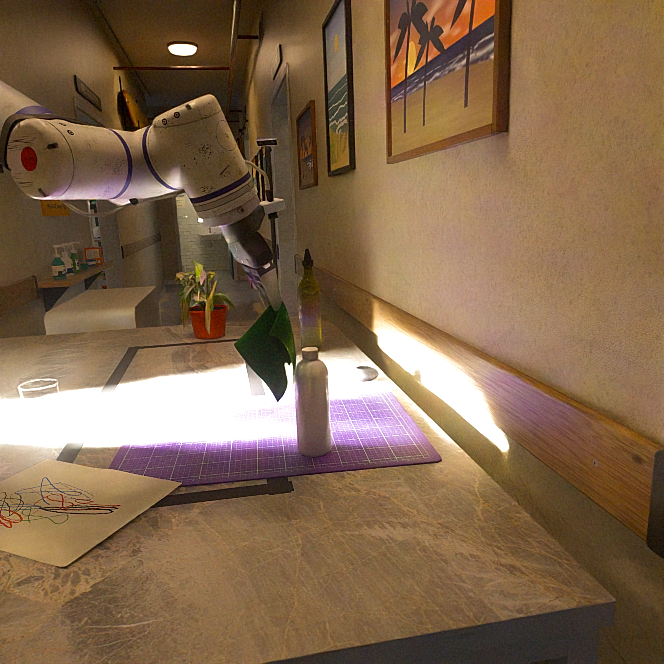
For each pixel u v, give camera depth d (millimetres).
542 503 949
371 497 898
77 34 4579
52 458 1093
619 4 682
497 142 1002
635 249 688
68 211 3823
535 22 858
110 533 821
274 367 971
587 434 776
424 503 874
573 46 774
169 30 5924
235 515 861
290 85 3477
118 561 758
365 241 1973
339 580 701
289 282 4888
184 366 1719
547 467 924
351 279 2238
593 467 768
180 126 776
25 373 1711
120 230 5827
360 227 2028
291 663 584
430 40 1236
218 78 8117
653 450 657
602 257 749
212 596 681
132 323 2487
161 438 1161
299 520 840
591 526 820
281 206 905
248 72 6952
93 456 1095
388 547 765
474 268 1134
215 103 799
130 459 1067
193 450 1096
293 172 3656
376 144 1745
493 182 1028
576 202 794
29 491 962
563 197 823
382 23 1592
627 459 700
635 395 709
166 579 716
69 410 1364
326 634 613
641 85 658
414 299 1510
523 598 656
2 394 1512
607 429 733
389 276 1721
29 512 892
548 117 844
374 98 1727
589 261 777
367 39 1751
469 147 1113
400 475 968
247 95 7473
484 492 900
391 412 1256
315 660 589
